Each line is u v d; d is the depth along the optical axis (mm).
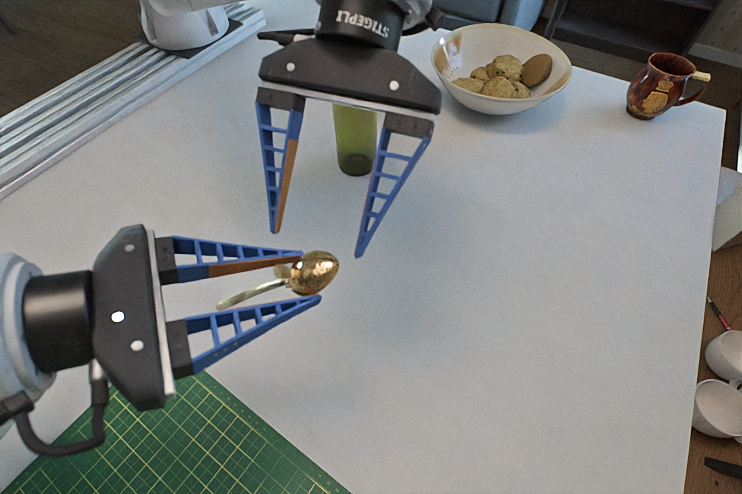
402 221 656
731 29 2276
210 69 923
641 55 2376
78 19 2749
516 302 570
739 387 775
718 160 742
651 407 485
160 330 248
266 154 304
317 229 646
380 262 610
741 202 900
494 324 550
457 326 549
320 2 282
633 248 624
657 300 571
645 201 682
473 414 482
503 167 729
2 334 195
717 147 763
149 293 251
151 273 273
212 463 448
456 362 519
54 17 2770
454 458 454
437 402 490
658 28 2439
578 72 913
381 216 288
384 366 517
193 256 616
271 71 282
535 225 651
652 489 435
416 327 548
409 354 526
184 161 741
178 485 436
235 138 778
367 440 465
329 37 262
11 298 202
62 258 615
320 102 845
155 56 883
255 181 710
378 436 468
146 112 829
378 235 639
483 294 577
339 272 599
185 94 865
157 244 285
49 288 220
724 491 674
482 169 726
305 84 276
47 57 2458
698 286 584
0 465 449
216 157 747
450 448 460
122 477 440
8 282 207
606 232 643
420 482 440
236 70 919
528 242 631
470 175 717
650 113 782
